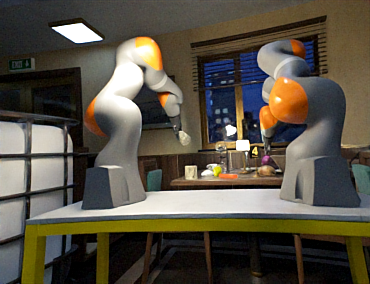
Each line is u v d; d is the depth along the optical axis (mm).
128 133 978
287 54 1112
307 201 813
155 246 2505
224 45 2867
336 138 854
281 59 1096
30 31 2998
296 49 1184
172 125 2965
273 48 1185
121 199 929
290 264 2025
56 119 1577
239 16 2798
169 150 2969
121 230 789
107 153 967
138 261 2193
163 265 2081
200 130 2916
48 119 1537
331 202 778
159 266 2069
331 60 2578
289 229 710
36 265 830
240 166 2728
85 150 2841
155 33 3057
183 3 2511
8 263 1349
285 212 718
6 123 1422
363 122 2478
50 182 1549
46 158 1536
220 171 1610
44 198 1513
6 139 1363
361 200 870
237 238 2609
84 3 2483
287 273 1888
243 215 730
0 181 1326
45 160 1530
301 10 2680
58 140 1617
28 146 1432
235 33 2842
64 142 1632
